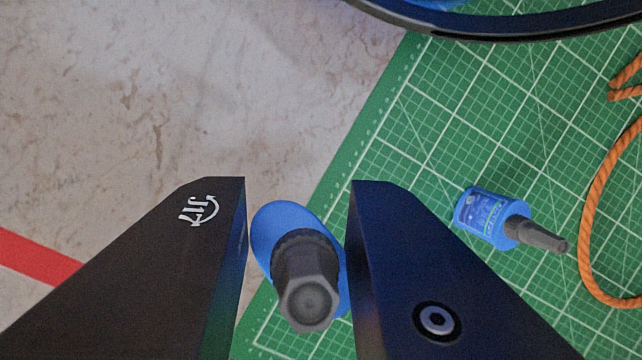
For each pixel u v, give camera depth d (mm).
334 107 303
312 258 76
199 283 67
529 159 336
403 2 246
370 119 307
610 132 346
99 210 285
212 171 295
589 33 215
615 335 380
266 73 291
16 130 268
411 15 241
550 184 343
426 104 313
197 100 285
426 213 90
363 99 306
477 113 322
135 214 290
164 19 274
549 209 347
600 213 357
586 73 333
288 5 286
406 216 88
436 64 309
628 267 371
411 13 242
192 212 84
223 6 279
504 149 331
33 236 280
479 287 71
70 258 286
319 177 309
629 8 202
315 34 293
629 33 335
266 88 292
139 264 70
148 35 273
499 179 334
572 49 328
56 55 266
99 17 267
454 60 312
